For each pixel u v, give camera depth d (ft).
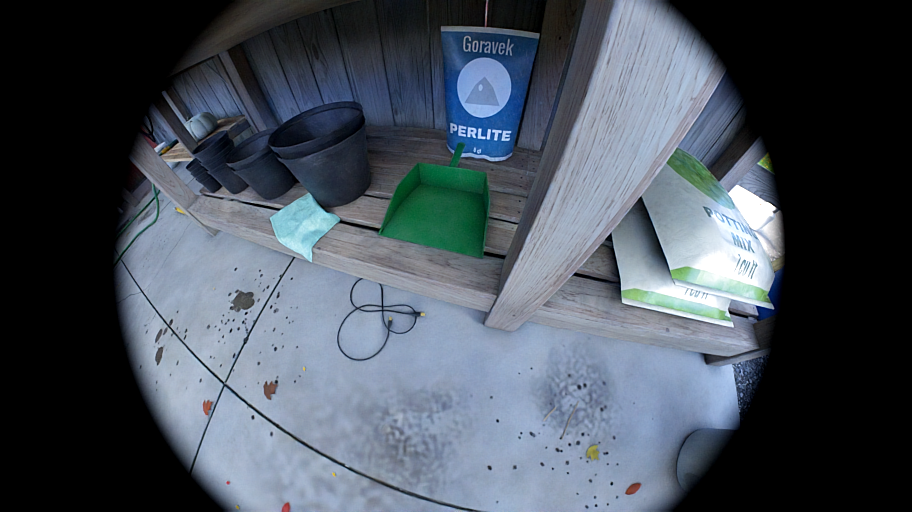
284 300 2.046
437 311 2.006
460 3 1.485
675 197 1.042
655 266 1.159
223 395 1.444
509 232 1.684
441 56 1.989
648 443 1.226
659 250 1.195
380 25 1.775
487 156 2.216
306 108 2.881
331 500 1.098
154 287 2.061
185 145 1.995
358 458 1.307
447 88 1.809
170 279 2.153
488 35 1.363
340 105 1.669
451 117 1.996
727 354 1.231
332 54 2.112
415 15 1.649
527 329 1.893
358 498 1.131
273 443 1.289
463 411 1.532
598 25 0.284
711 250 0.798
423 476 1.255
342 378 1.656
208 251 2.439
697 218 0.887
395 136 2.602
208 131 2.598
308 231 1.715
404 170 2.153
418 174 1.898
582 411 1.467
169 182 1.740
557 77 1.658
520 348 1.801
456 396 1.599
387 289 2.131
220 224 2.027
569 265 0.873
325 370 1.685
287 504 1.016
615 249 1.445
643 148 0.404
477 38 1.402
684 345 1.296
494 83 1.630
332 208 1.872
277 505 1.001
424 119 2.733
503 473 1.254
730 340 1.064
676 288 1.112
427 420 1.495
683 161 1.223
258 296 2.062
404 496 1.164
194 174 1.851
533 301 1.247
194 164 1.915
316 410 1.490
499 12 1.483
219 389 1.468
